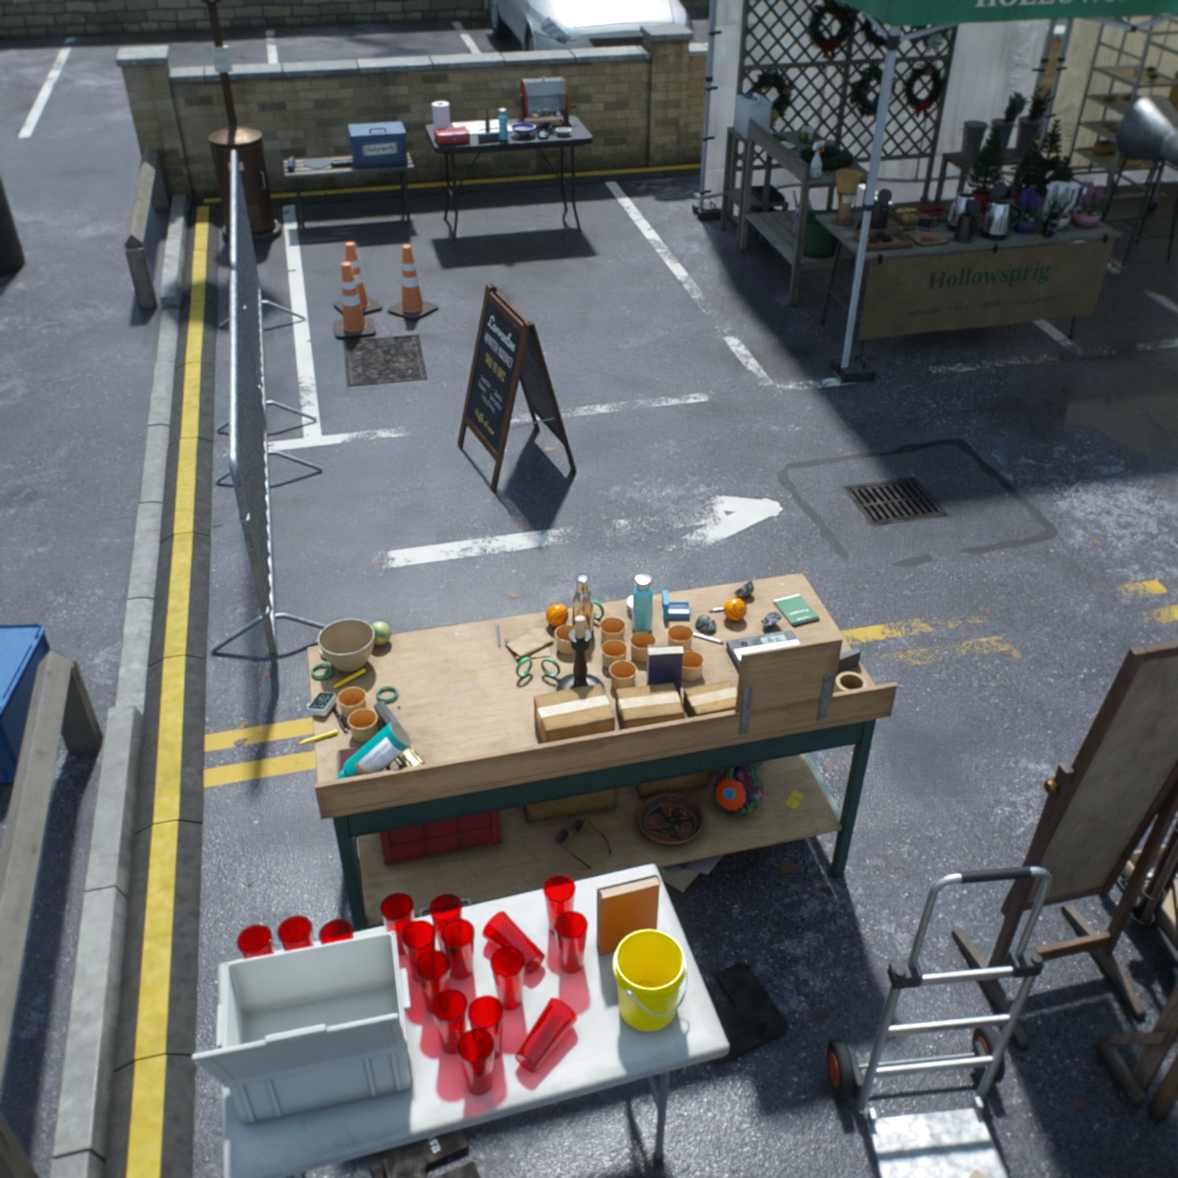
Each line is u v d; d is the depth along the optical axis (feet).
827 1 28.643
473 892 12.533
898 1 19.824
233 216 21.059
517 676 12.476
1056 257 24.096
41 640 15.619
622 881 10.727
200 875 13.698
